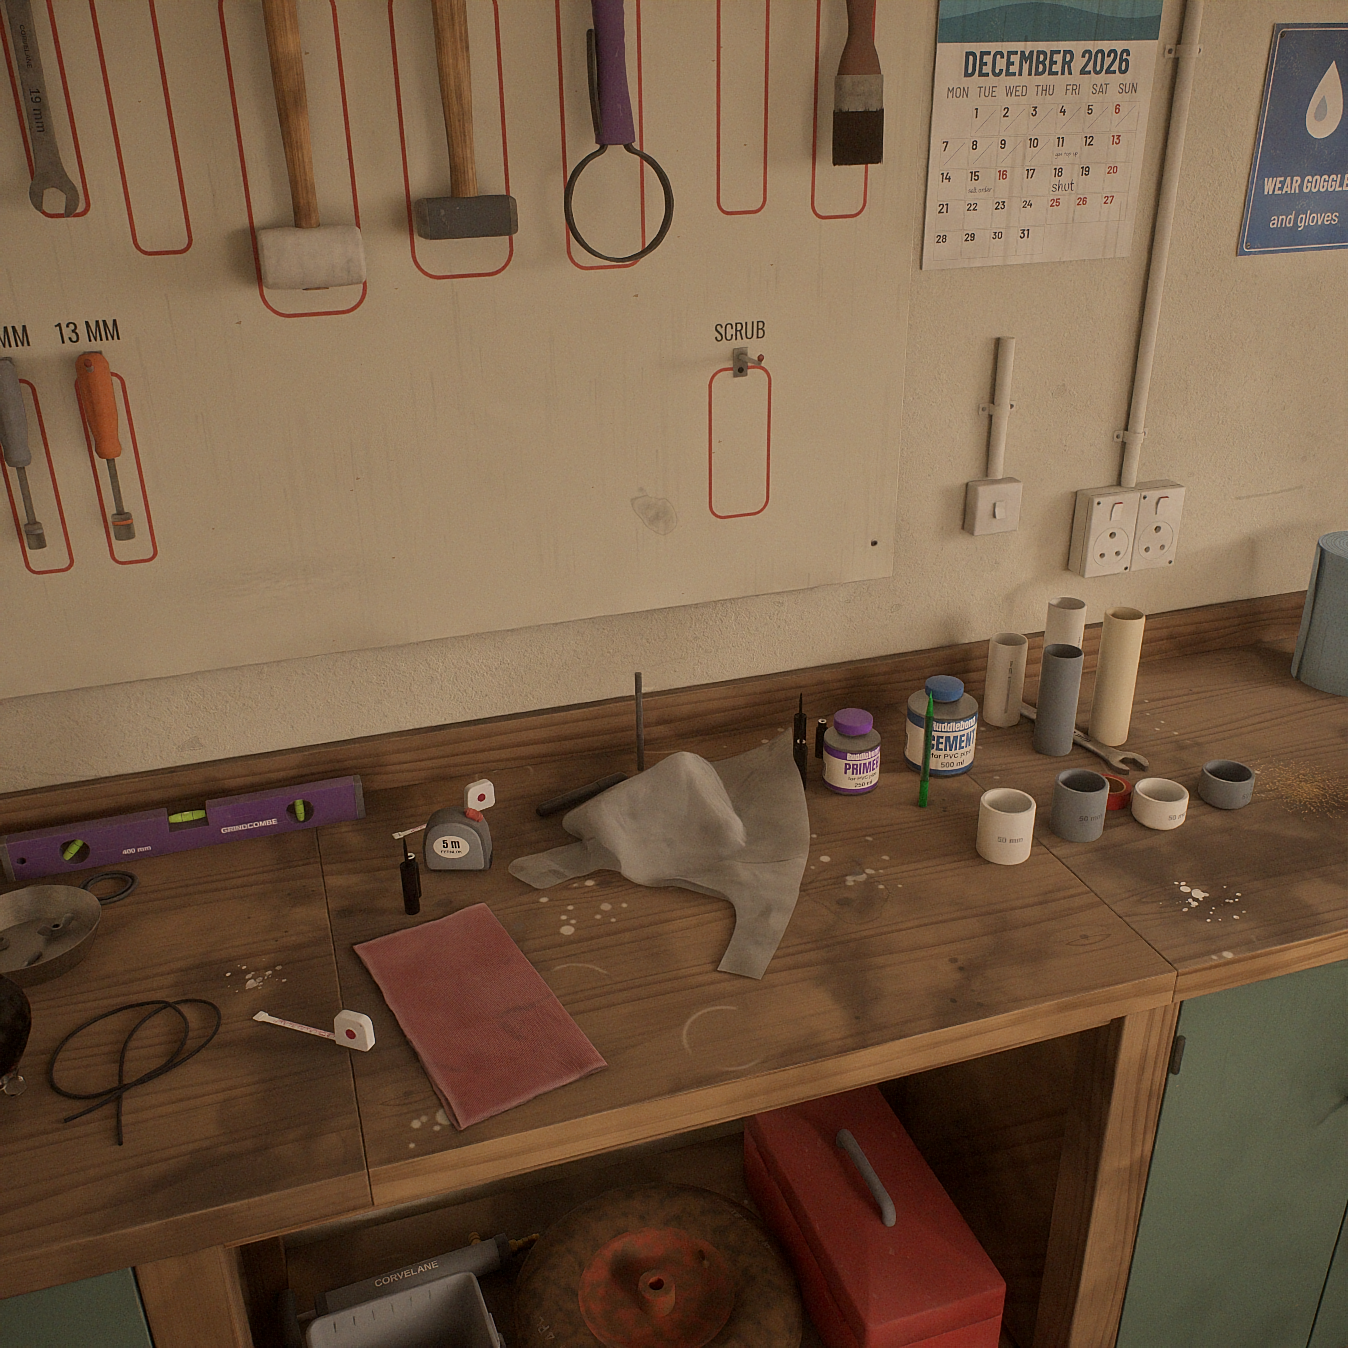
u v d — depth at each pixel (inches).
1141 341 69.00
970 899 56.37
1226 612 78.06
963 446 68.76
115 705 60.25
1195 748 68.14
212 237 52.42
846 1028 49.08
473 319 56.92
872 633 71.76
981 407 67.97
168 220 51.69
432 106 52.99
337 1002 50.79
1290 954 53.64
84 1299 43.61
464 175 52.46
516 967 52.41
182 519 56.51
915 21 57.67
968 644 73.61
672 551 64.45
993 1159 72.30
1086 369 69.20
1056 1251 62.86
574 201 56.24
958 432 68.33
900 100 58.89
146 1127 44.99
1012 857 58.52
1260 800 63.40
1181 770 66.11
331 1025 49.59
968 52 60.13
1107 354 69.23
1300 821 61.66
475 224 52.91
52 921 55.51
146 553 56.61
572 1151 45.64
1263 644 79.75
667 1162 80.32
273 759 62.84
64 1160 43.70
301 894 57.33
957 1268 65.14
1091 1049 57.27
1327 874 57.72
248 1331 49.22
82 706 59.79
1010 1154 70.30
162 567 57.07
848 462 65.50
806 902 56.33
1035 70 61.48
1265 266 70.09
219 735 62.41
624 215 57.14
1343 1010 58.96
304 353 55.31
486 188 54.91
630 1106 45.65
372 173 53.30
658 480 62.69
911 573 70.97
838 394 63.82
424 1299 63.51
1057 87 62.16
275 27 48.55
